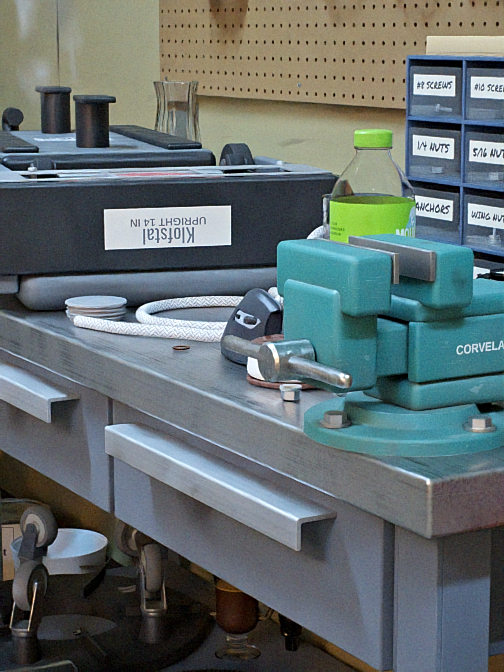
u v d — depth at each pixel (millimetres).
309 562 1218
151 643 2545
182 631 2596
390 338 1119
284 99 2559
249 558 1298
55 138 2217
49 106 2320
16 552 3149
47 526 2750
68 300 1608
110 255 1651
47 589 2509
